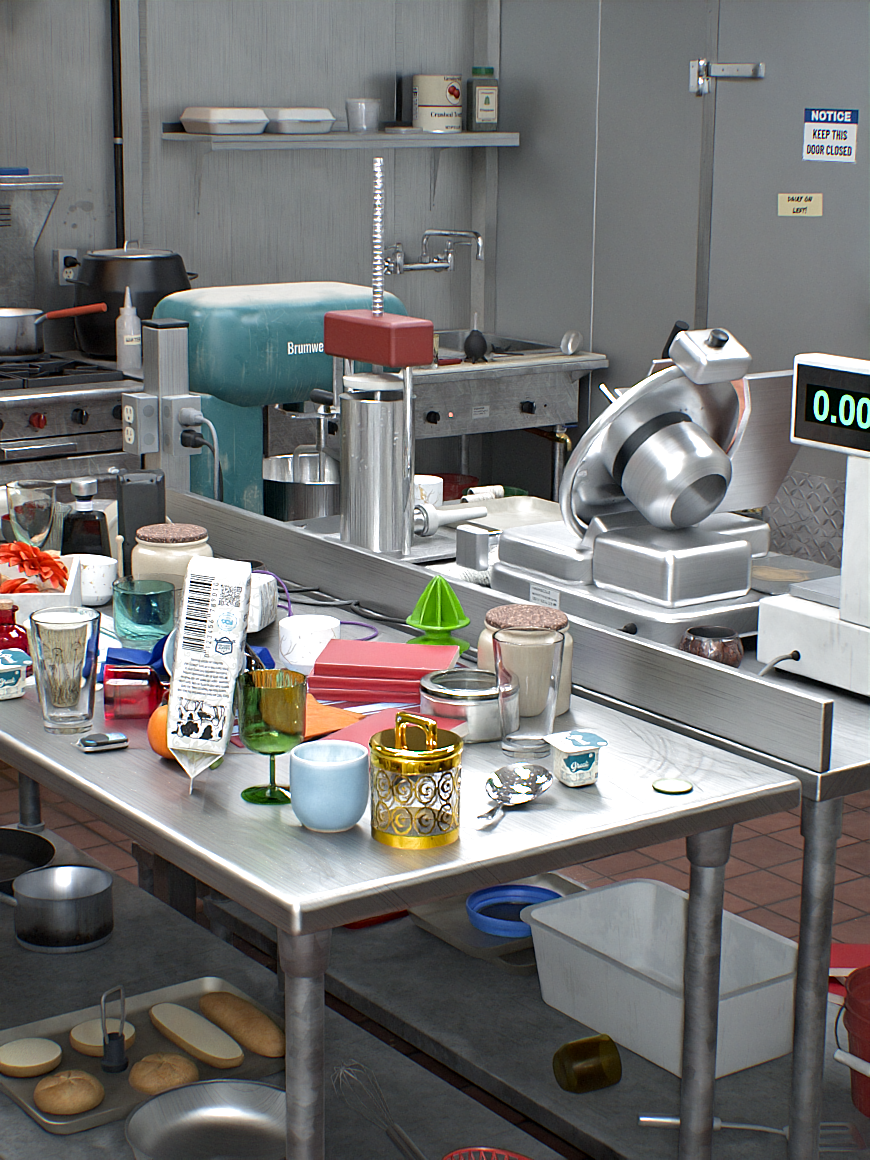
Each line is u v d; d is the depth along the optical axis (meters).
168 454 3.862
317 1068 2.329
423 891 2.277
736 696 2.706
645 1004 3.344
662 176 6.434
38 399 5.549
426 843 2.337
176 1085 3.181
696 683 2.764
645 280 6.554
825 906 2.718
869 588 2.854
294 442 6.244
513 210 7.030
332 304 4.160
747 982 3.524
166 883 4.045
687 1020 2.687
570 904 3.629
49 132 6.280
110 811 2.495
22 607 3.072
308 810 2.371
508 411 6.679
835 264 5.916
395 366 3.578
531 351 6.702
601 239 6.695
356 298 4.200
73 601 3.143
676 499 3.260
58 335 6.327
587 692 2.948
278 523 3.557
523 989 3.636
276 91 6.691
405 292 7.117
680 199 6.384
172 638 2.778
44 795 5.247
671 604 3.077
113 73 6.325
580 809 2.470
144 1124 2.981
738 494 3.395
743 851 4.920
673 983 3.658
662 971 3.687
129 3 6.348
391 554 3.679
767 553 3.444
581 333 6.830
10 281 6.174
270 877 2.253
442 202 7.135
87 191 6.385
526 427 6.733
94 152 6.374
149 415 3.828
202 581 2.444
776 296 6.114
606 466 3.168
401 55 6.929
